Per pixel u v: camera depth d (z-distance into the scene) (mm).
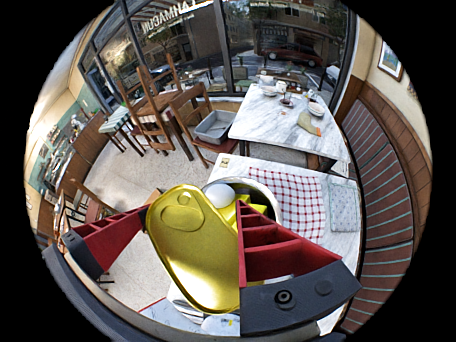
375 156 460
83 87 1104
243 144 696
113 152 2038
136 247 993
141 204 1282
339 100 805
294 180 432
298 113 654
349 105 749
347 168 704
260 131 590
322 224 327
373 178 458
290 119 625
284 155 1402
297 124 598
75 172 1447
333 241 285
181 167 1494
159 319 79
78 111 1820
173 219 83
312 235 317
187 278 58
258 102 751
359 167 638
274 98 773
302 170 450
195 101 1259
